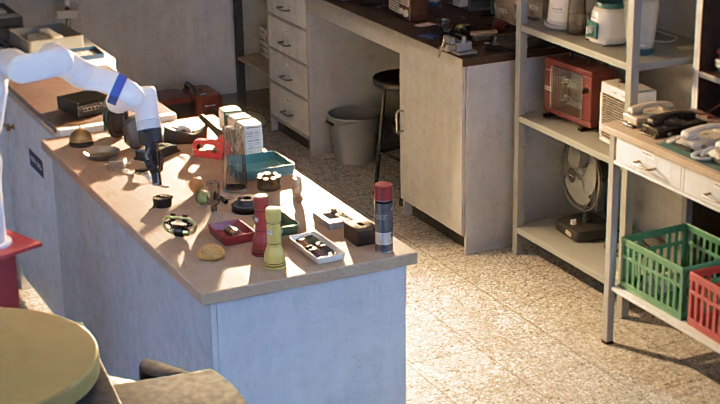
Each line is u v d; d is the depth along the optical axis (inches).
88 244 206.17
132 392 113.94
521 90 257.88
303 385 172.36
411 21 281.69
